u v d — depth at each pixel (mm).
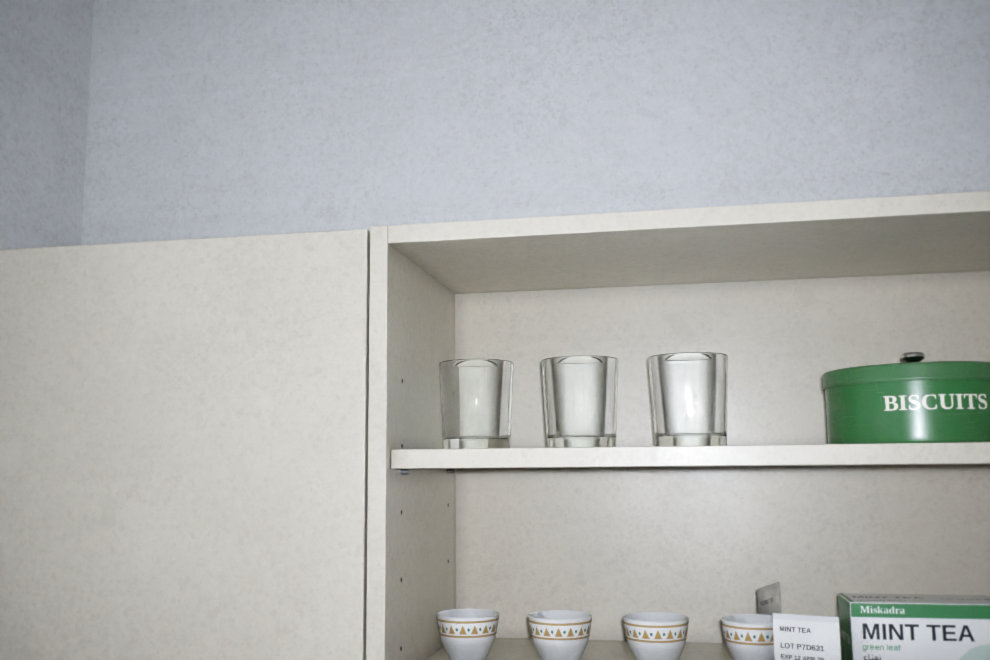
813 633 869
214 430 940
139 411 958
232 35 1351
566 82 1249
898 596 923
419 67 1291
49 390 980
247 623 908
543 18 1266
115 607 935
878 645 877
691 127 1209
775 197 1178
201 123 1342
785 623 883
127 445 955
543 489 1151
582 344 1165
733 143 1197
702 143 1204
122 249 985
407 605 955
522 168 1244
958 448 821
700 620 1097
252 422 933
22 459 975
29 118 1254
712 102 1209
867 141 1166
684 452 864
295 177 1304
